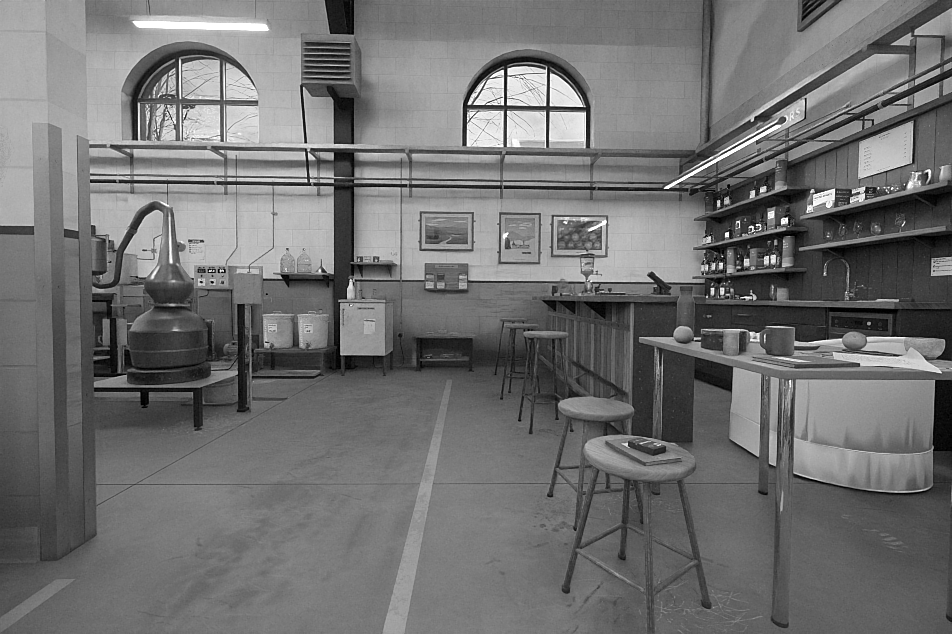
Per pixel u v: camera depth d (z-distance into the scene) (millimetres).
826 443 2140
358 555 1524
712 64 5592
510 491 2039
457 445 2667
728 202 5000
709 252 5387
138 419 3165
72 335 1530
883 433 2037
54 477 1469
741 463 2413
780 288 3751
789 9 4251
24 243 1445
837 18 3694
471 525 1732
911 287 3043
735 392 2749
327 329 5169
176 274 3115
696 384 4650
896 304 2581
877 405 2039
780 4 4374
